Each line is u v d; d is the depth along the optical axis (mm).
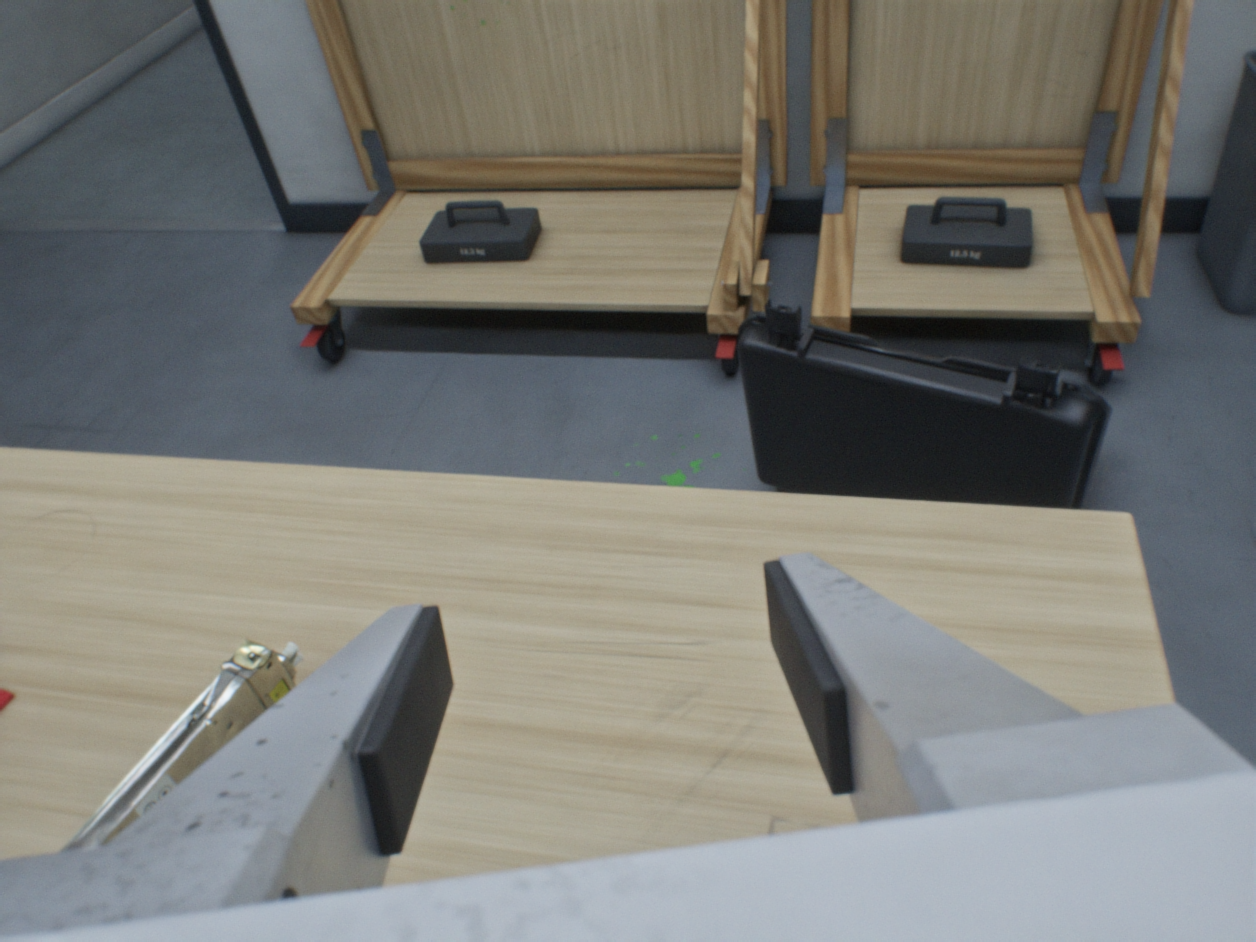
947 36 1821
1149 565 1424
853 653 83
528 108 2086
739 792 376
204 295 2323
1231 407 1649
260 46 2174
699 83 1976
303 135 2314
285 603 475
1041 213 1883
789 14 1909
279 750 79
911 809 60
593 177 2149
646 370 1909
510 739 404
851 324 1945
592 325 2045
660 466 1699
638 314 2056
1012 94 1872
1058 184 2002
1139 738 60
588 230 2032
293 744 80
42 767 420
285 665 408
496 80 2055
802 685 93
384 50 2057
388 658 96
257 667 394
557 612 452
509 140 2147
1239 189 1765
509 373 1952
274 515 523
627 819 373
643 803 377
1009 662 405
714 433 1748
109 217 2706
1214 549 1432
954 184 2000
